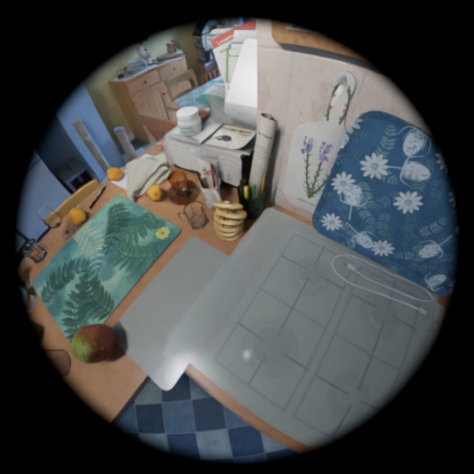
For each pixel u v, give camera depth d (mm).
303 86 381
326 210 553
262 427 395
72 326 533
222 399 433
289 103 428
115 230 717
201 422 1061
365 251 551
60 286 606
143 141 2743
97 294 586
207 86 1798
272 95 435
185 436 1016
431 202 366
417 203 389
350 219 524
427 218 392
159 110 2518
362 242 546
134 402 1126
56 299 581
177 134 691
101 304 568
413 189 378
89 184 870
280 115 464
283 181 625
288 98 420
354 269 529
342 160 436
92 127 1914
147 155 971
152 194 736
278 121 480
